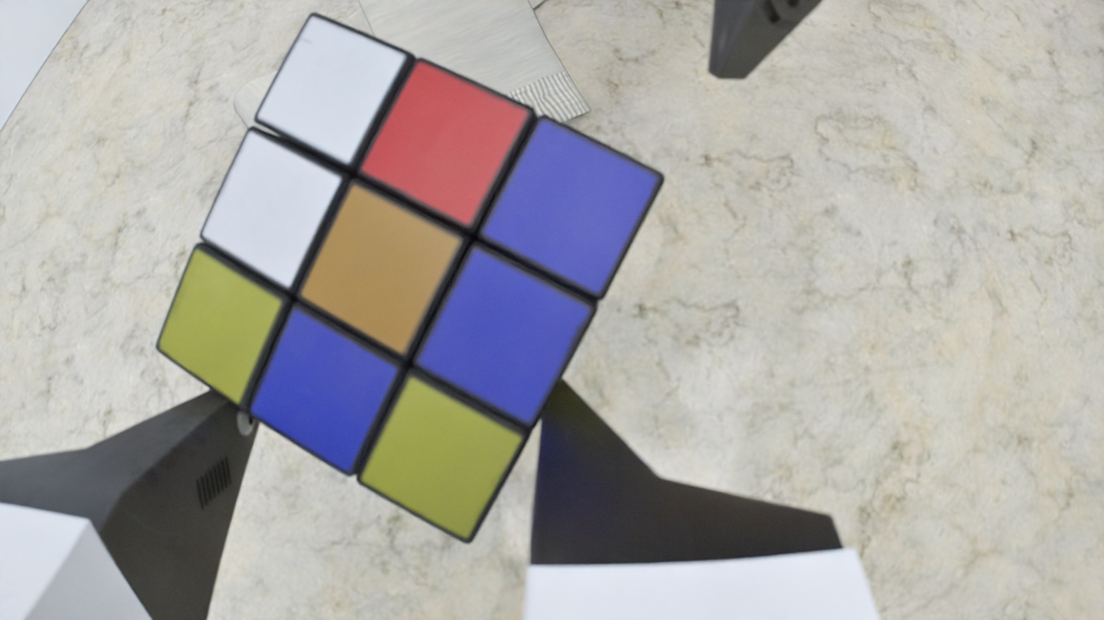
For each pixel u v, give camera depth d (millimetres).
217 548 108
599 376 283
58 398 302
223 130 346
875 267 287
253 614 260
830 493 257
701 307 289
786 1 84
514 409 113
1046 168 296
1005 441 254
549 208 112
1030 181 294
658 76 330
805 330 281
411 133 114
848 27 333
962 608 232
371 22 354
